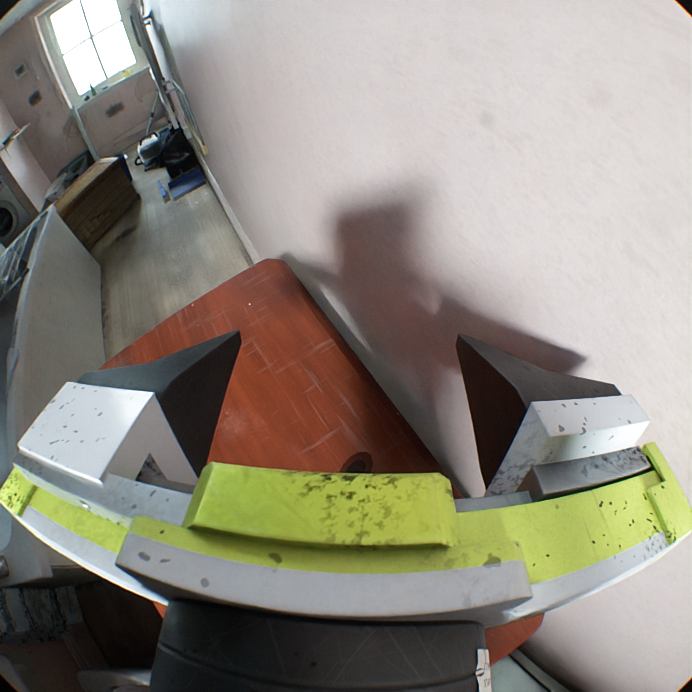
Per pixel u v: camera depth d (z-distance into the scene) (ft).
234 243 4.774
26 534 1.169
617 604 0.315
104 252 5.206
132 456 0.187
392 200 0.510
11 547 1.076
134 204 5.904
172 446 0.245
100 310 4.414
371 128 0.430
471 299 0.463
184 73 1.936
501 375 0.267
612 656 0.313
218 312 1.209
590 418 0.190
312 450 0.946
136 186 6.355
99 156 7.668
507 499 0.195
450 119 0.289
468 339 0.380
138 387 0.238
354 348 1.446
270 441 0.966
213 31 0.713
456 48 0.206
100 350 3.937
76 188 4.642
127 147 8.214
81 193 4.421
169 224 5.268
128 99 6.729
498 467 0.257
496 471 0.260
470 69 0.215
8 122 3.541
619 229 0.187
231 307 1.214
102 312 4.424
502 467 0.249
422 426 1.076
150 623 2.253
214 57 0.901
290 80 0.539
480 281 0.419
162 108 7.874
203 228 5.057
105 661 1.721
